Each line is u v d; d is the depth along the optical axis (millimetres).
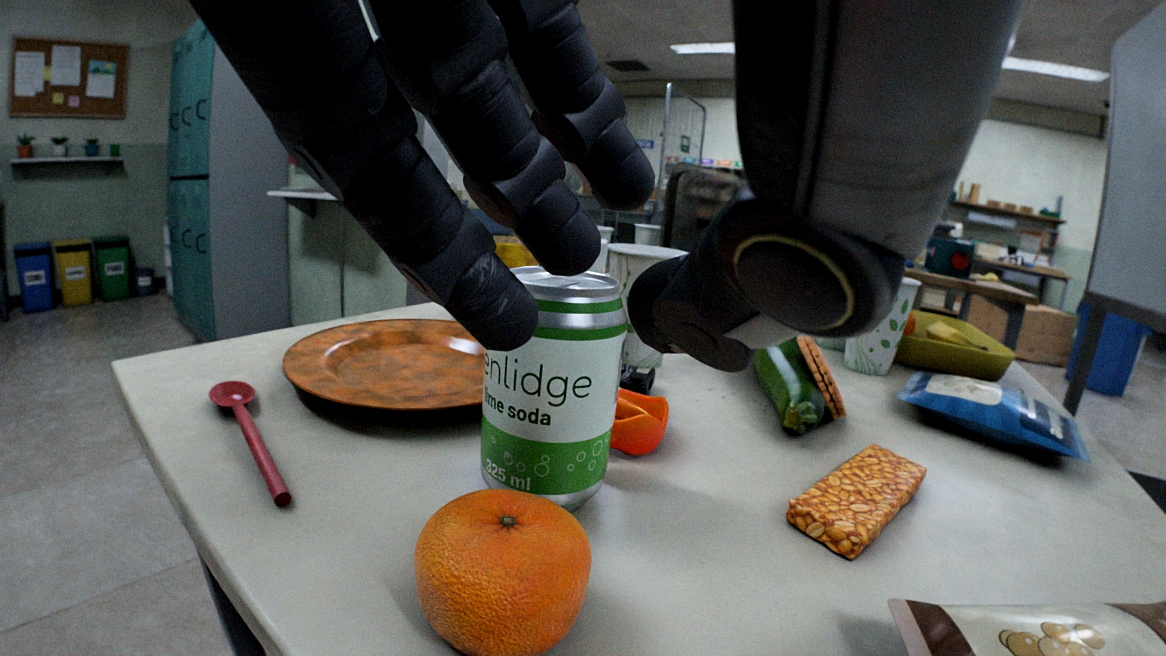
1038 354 3290
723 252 73
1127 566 150
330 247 2161
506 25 112
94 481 1123
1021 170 4279
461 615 129
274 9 58
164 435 246
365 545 192
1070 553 171
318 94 75
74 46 2461
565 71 121
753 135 53
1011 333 1148
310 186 2213
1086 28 2200
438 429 304
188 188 2203
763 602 172
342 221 2064
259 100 75
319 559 179
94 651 633
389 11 84
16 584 695
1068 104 3645
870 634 149
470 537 141
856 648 143
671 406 367
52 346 2012
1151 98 556
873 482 236
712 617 165
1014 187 4368
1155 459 1497
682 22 4500
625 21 4697
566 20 113
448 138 115
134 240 3229
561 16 112
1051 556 173
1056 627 98
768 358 391
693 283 94
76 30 2443
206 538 177
